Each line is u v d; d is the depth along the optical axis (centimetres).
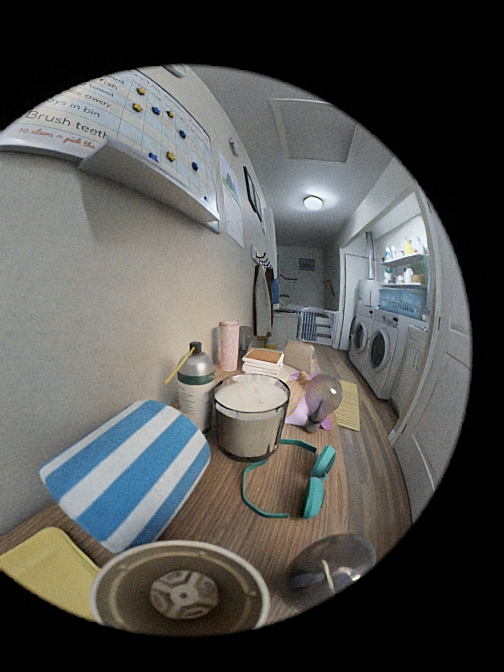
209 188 37.7
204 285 44.5
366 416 105.7
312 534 8.5
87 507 7.5
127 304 24.1
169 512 10.7
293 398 33.1
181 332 37.9
